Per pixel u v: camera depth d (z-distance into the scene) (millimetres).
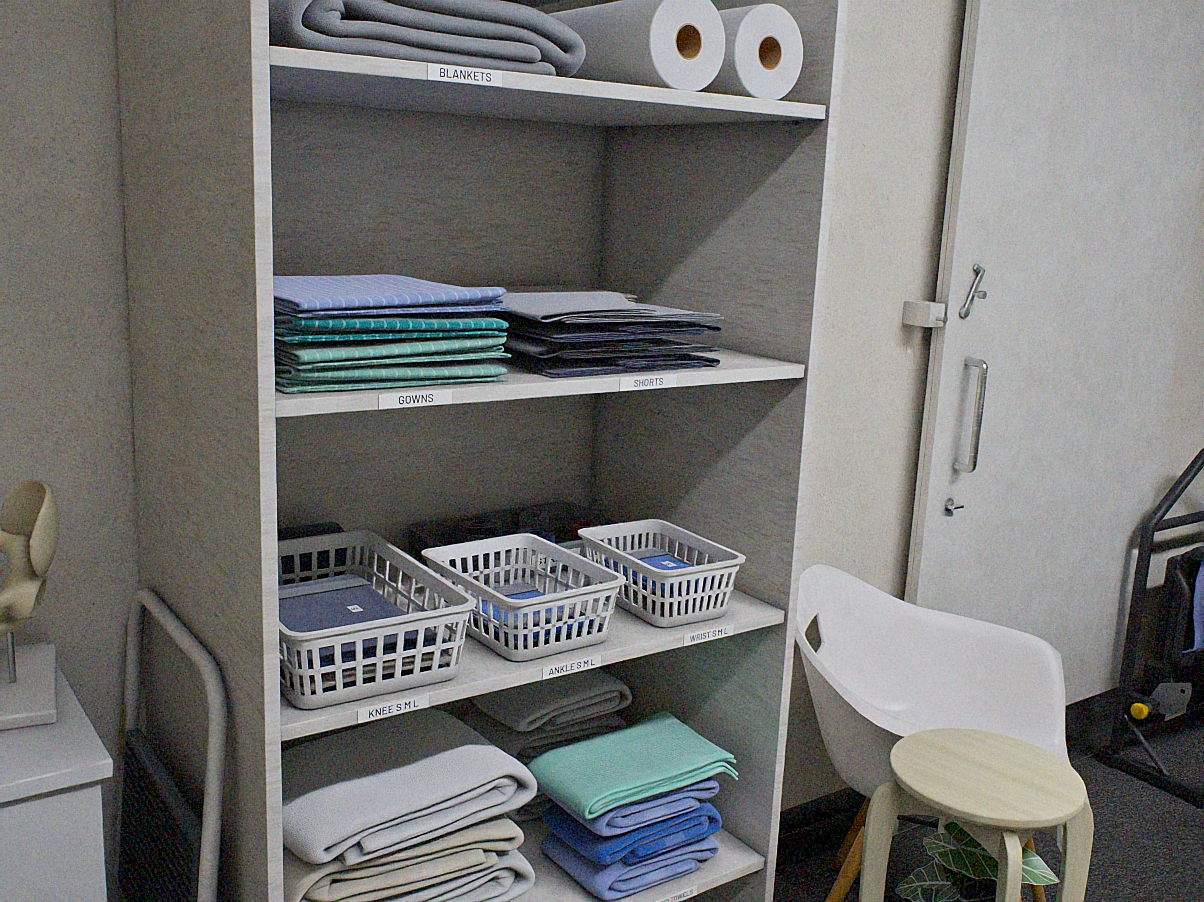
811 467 2481
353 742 1582
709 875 1740
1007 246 2594
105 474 1656
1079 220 2726
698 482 1849
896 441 2622
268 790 1281
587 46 1496
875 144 2398
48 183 1540
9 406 1567
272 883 1307
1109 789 3092
